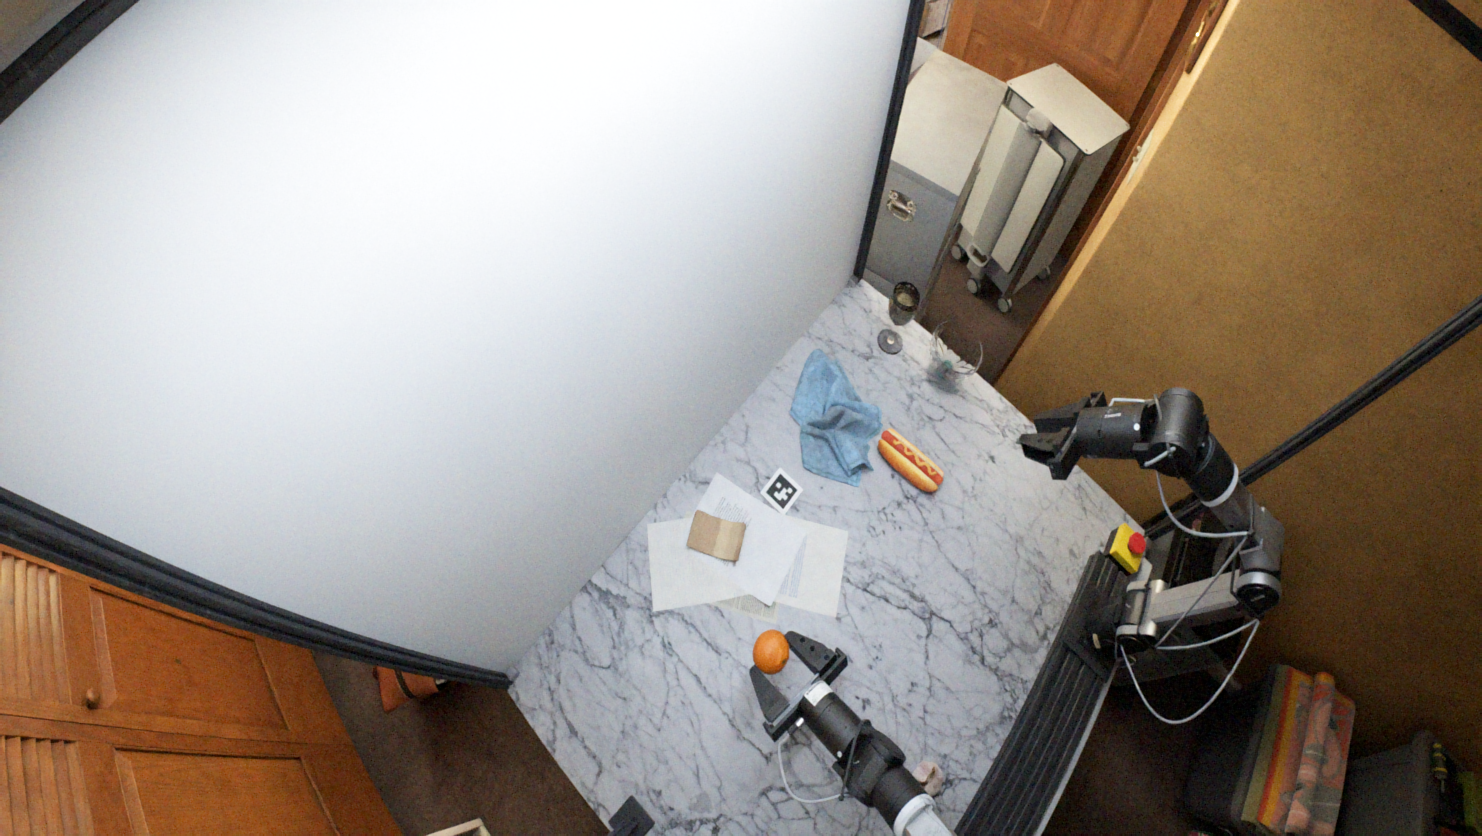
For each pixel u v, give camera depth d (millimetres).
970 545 951
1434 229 469
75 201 129
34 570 595
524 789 1496
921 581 925
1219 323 966
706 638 888
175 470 231
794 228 826
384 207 292
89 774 509
